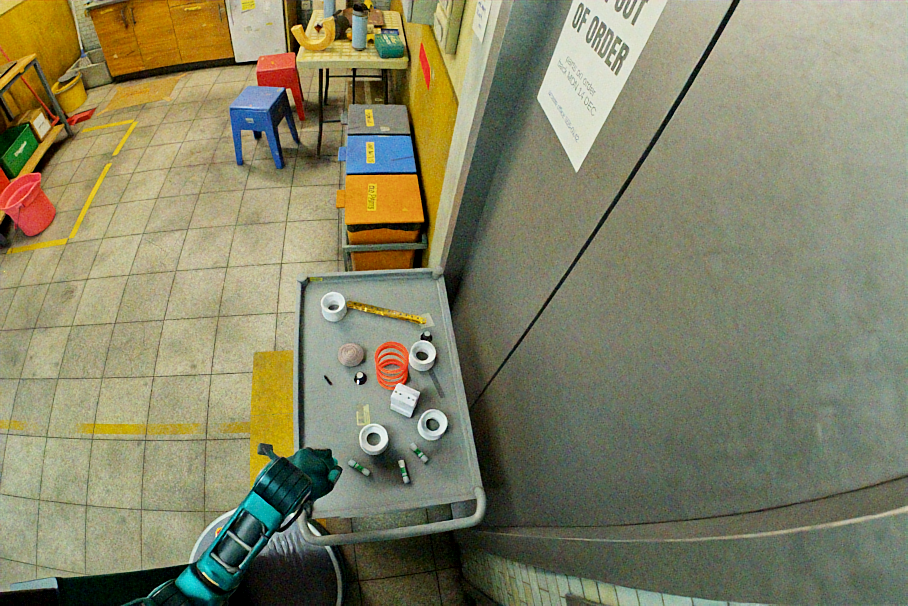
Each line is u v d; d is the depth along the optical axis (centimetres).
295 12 294.7
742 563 21.1
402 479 82.0
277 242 194.1
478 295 109.5
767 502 25.4
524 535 65.1
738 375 29.7
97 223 178.7
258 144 233.0
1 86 126.5
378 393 91.6
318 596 98.1
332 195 218.0
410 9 106.0
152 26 227.3
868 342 17.9
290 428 147.3
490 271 97.8
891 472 15.2
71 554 96.1
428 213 150.6
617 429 48.5
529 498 79.1
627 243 44.9
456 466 85.6
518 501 85.7
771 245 25.7
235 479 132.1
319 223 205.4
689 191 34.1
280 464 45.4
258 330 166.9
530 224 72.5
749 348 28.5
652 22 34.0
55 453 114.4
